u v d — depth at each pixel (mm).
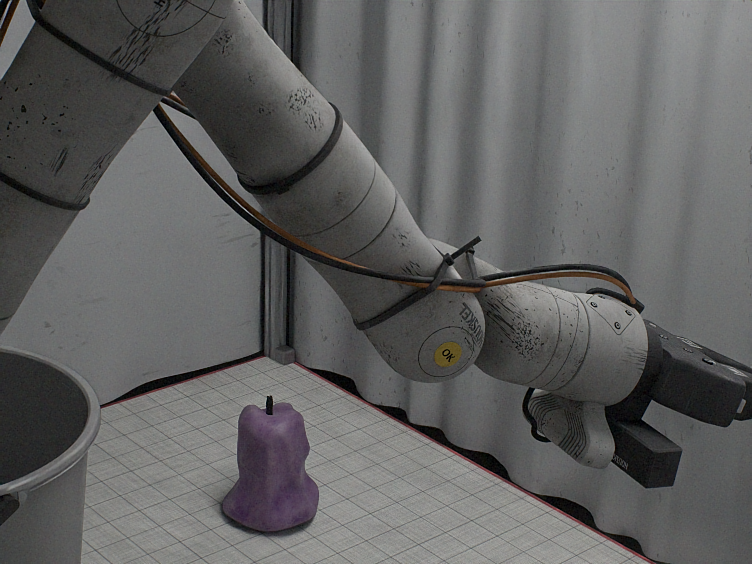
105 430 1613
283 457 1408
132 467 1539
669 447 1004
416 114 1553
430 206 1553
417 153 1566
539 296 961
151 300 1693
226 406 1677
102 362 1652
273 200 826
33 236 729
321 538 1424
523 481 1527
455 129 1511
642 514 1425
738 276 1270
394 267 866
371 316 881
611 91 1338
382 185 851
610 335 980
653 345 1018
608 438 1001
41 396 1221
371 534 1434
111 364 1664
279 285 1768
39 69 690
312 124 813
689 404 1010
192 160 807
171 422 1636
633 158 1334
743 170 1241
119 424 1627
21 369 1225
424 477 1542
